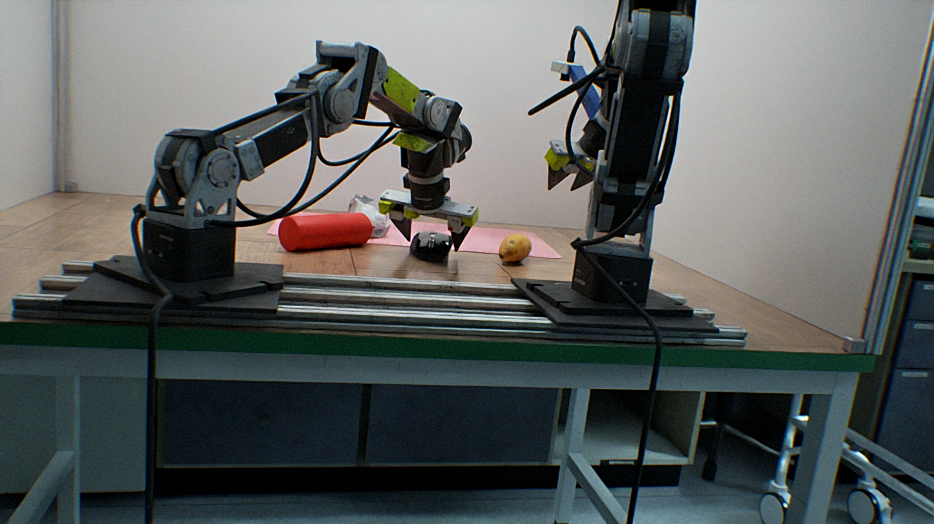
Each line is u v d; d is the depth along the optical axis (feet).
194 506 5.881
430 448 6.178
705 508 6.740
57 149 4.767
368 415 6.019
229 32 4.872
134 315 2.438
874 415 7.213
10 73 4.008
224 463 5.816
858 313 3.170
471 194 5.462
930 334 7.056
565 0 5.279
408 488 6.471
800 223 3.574
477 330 2.701
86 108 4.800
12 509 5.579
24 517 4.331
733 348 2.913
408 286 3.130
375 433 6.038
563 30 5.325
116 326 2.397
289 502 6.085
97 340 2.393
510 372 2.760
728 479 7.365
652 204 2.906
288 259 3.603
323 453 5.979
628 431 7.315
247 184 5.116
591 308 2.836
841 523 6.740
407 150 3.705
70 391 5.044
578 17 5.326
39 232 3.594
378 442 6.063
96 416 5.544
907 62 2.993
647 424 2.659
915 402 7.208
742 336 2.943
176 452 5.711
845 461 7.528
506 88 5.336
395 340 2.603
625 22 2.638
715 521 6.531
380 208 3.961
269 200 5.172
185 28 4.812
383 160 5.272
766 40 3.932
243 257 3.541
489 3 5.174
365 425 6.070
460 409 6.156
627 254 2.948
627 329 2.827
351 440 6.006
